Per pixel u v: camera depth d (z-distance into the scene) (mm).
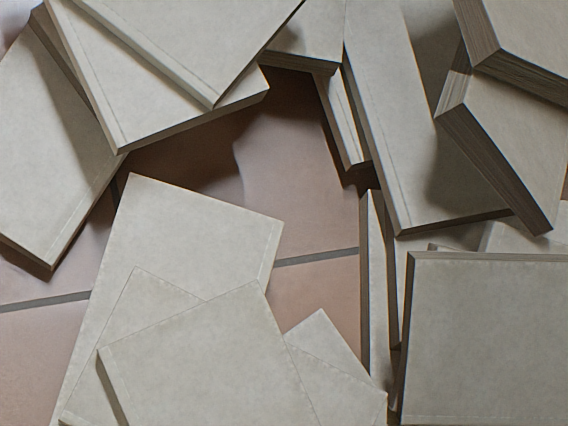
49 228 939
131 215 915
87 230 963
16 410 931
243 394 845
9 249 958
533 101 911
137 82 894
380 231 945
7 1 1004
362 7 961
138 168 975
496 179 867
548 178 890
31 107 958
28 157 950
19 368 938
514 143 870
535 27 897
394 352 925
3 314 947
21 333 944
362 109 942
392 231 929
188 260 906
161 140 981
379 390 867
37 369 938
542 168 888
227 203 913
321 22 934
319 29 933
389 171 923
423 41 953
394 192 919
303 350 907
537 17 907
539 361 849
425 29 956
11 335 944
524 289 838
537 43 886
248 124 986
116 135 885
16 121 956
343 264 962
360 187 976
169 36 884
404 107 937
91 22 905
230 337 849
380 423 895
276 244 908
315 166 979
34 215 940
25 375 937
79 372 895
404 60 948
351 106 963
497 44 845
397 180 921
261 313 848
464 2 868
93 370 873
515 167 860
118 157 952
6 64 966
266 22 880
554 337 845
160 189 917
